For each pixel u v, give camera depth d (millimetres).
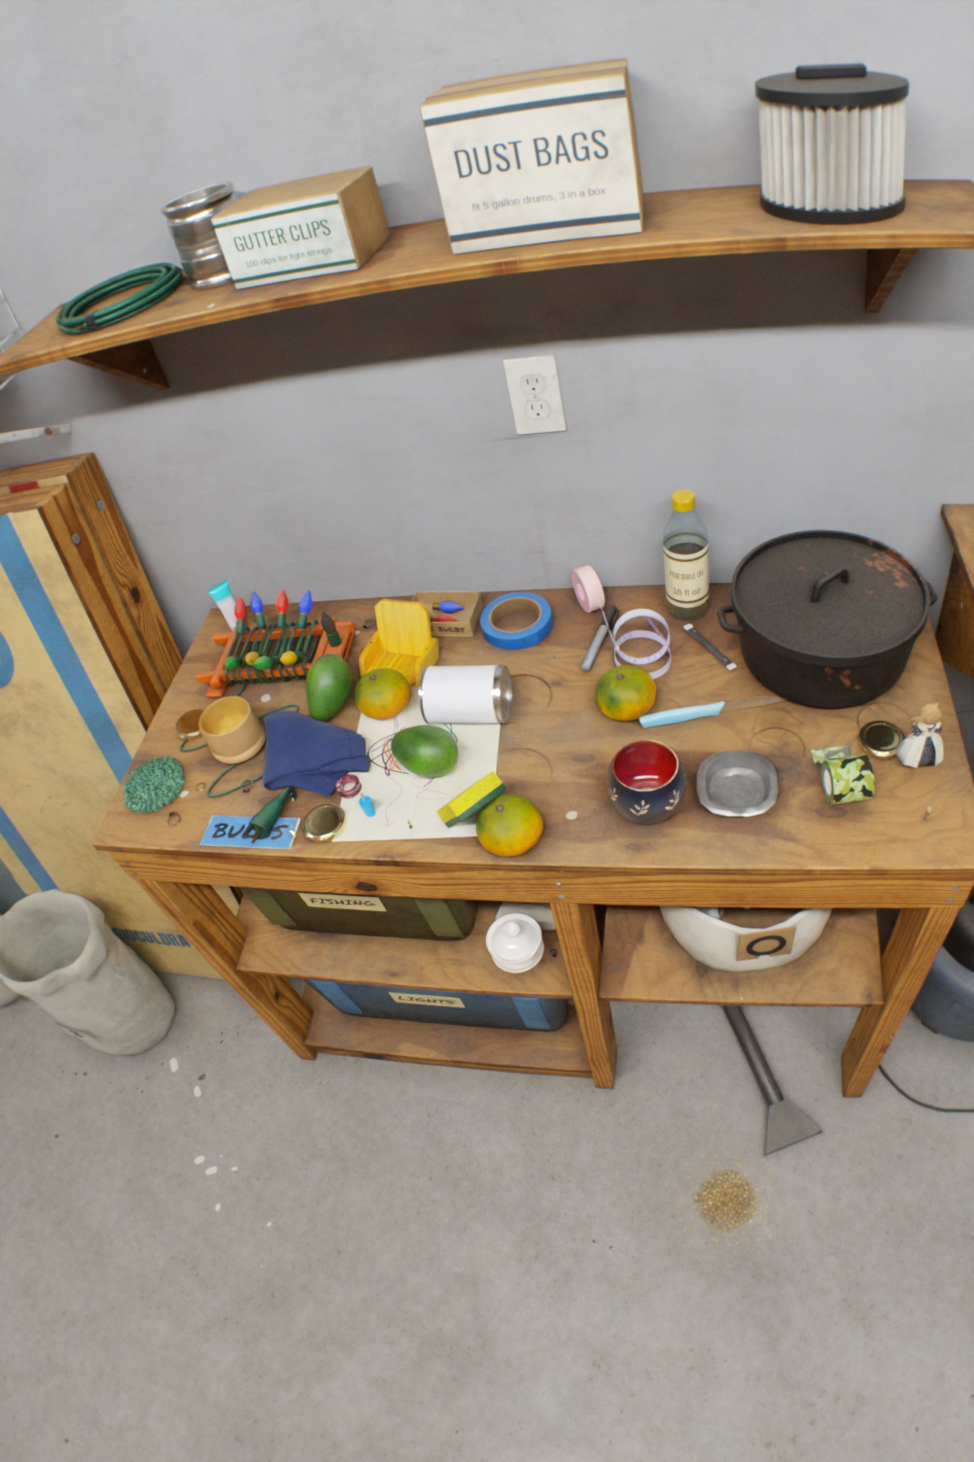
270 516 1365
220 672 1354
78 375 1204
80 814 1674
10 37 824
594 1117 1638
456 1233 1534
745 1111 1581
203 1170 1703
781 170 744
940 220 721
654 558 1308
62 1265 1595
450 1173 1617
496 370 1114
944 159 797
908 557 1215
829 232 729
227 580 1408
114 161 946
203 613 1561
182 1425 1349
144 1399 1389
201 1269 1558
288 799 1196
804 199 749
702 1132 1572
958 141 778
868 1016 1364
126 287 1055
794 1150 1508
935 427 1050
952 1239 1325
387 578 1428
